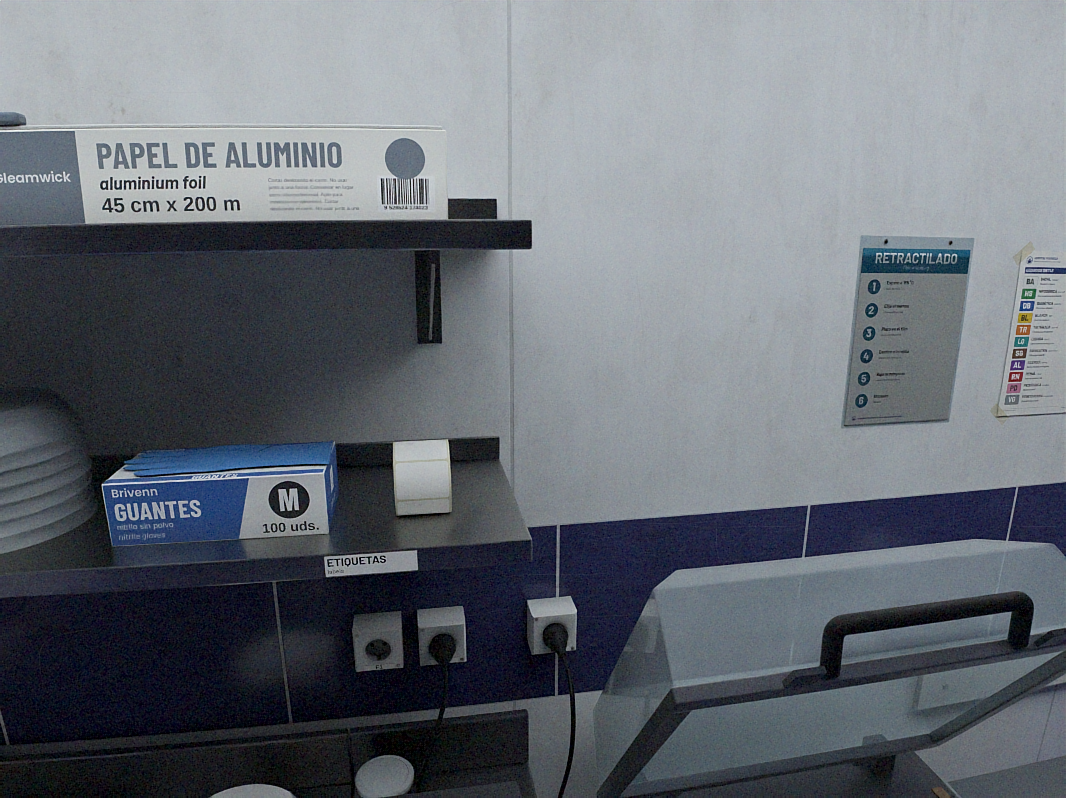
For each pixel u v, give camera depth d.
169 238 0.630
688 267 1.038
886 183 1.062
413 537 0.773
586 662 1.175
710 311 1.061
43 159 0.672
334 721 1.118
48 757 1.011
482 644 1.131
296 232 0.649
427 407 1.019
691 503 1.136
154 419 0.953
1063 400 1.225
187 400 0.955
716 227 1.030
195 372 0.948
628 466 1.100
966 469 1.223
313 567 0.733
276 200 0.723
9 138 0.662
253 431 0.982
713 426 1.109
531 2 0.909
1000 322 1.161
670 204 1.010
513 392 1.036
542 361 1.033
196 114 0.870
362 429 1.009
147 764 1.037
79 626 1.004
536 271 0.999
